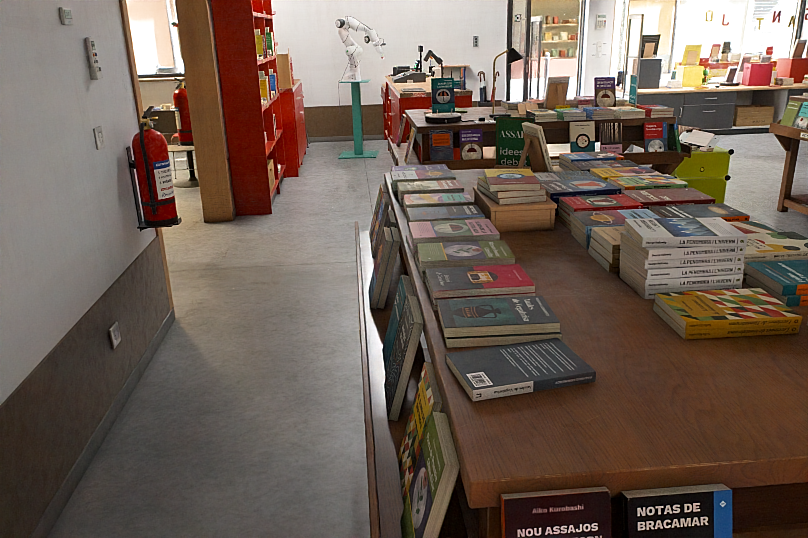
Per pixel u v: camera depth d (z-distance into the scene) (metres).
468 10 8.861
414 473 1.095
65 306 2.309
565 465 0.888
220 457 2.419
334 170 7.354
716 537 0.877
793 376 1.093
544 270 1.597
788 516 0.972
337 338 3.331
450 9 8.838
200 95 5.121
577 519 0.866
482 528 0.963
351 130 9.246
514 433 0.961
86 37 2.597
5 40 1.998
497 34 8.994
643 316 1.332
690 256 1.386
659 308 1.329
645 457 0.900
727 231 1.404
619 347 1.207
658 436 0.944
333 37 8.832
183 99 5.259
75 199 2.439
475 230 1.744
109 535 2.055
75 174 2.451
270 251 4.686
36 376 2.053
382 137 9.308
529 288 1.382
